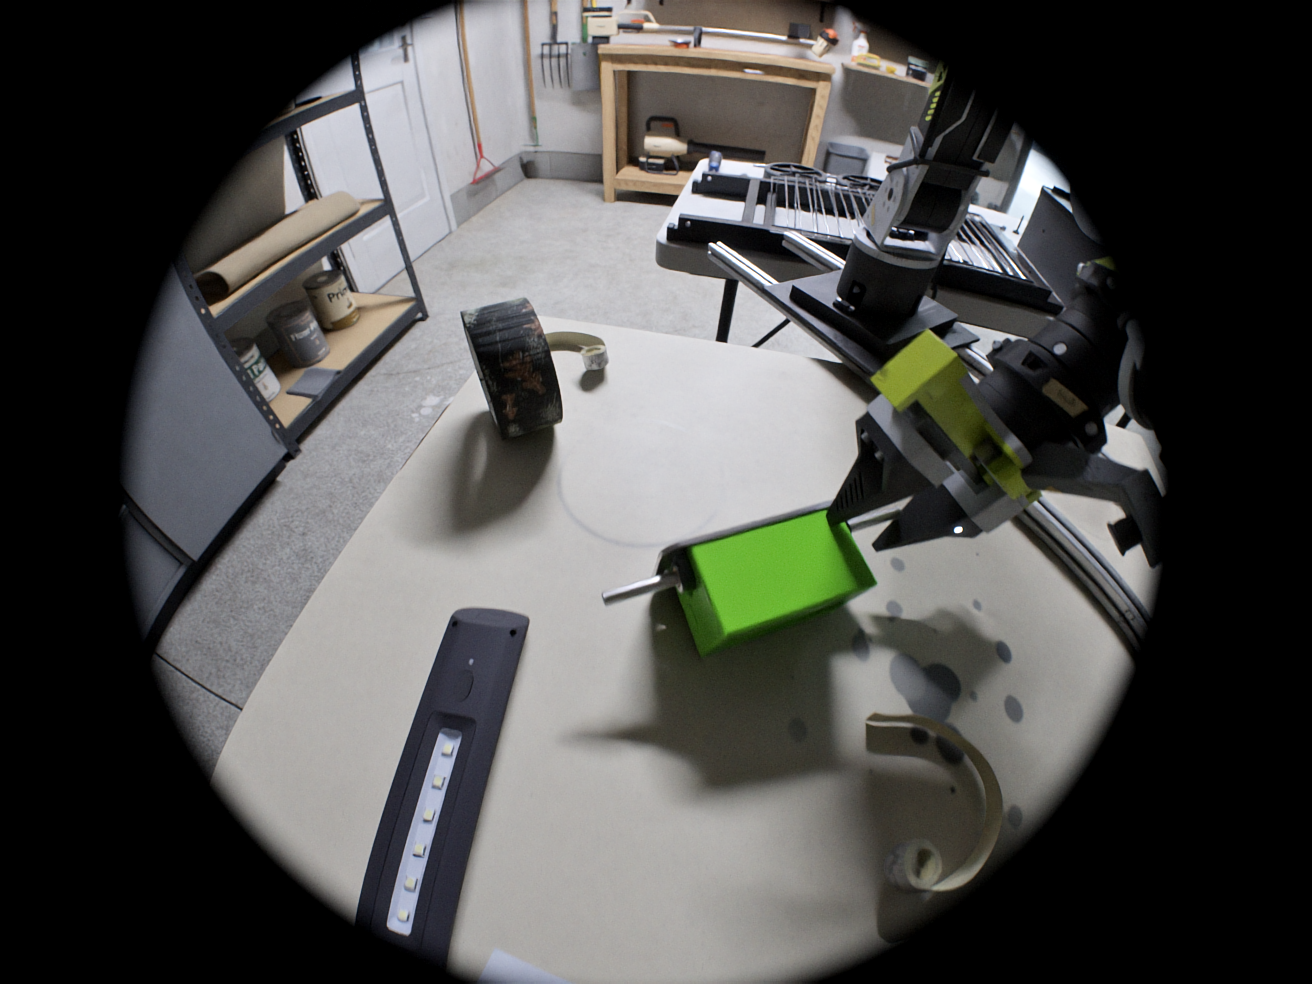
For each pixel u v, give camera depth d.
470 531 0.338
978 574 0.323
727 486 0.372
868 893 0.201
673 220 0.819
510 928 0.191
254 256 1.122
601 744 0.250
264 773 0.226
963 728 0.254
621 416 0.423
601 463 0.385
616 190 3.071
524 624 0.277
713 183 0.905
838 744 0.251
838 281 0.523
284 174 1.440
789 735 0.254
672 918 0.197
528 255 2.359
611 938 0.191
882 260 0.431
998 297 0.684
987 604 0.307
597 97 2.747
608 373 0.463
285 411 1.411
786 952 0.185
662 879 0.209
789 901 0.201
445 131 2.258
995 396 0.213
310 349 1.529
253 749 0.233
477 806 0.214
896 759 0.245
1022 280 0.655
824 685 0.273
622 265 2.295
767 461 0.391
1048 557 0.333
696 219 0.718
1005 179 2.483
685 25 2.320
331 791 0.225
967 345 0.485
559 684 0.271
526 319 0.332
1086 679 0.268
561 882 0.206
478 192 2.722
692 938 0.191
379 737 0.246
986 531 0.274
